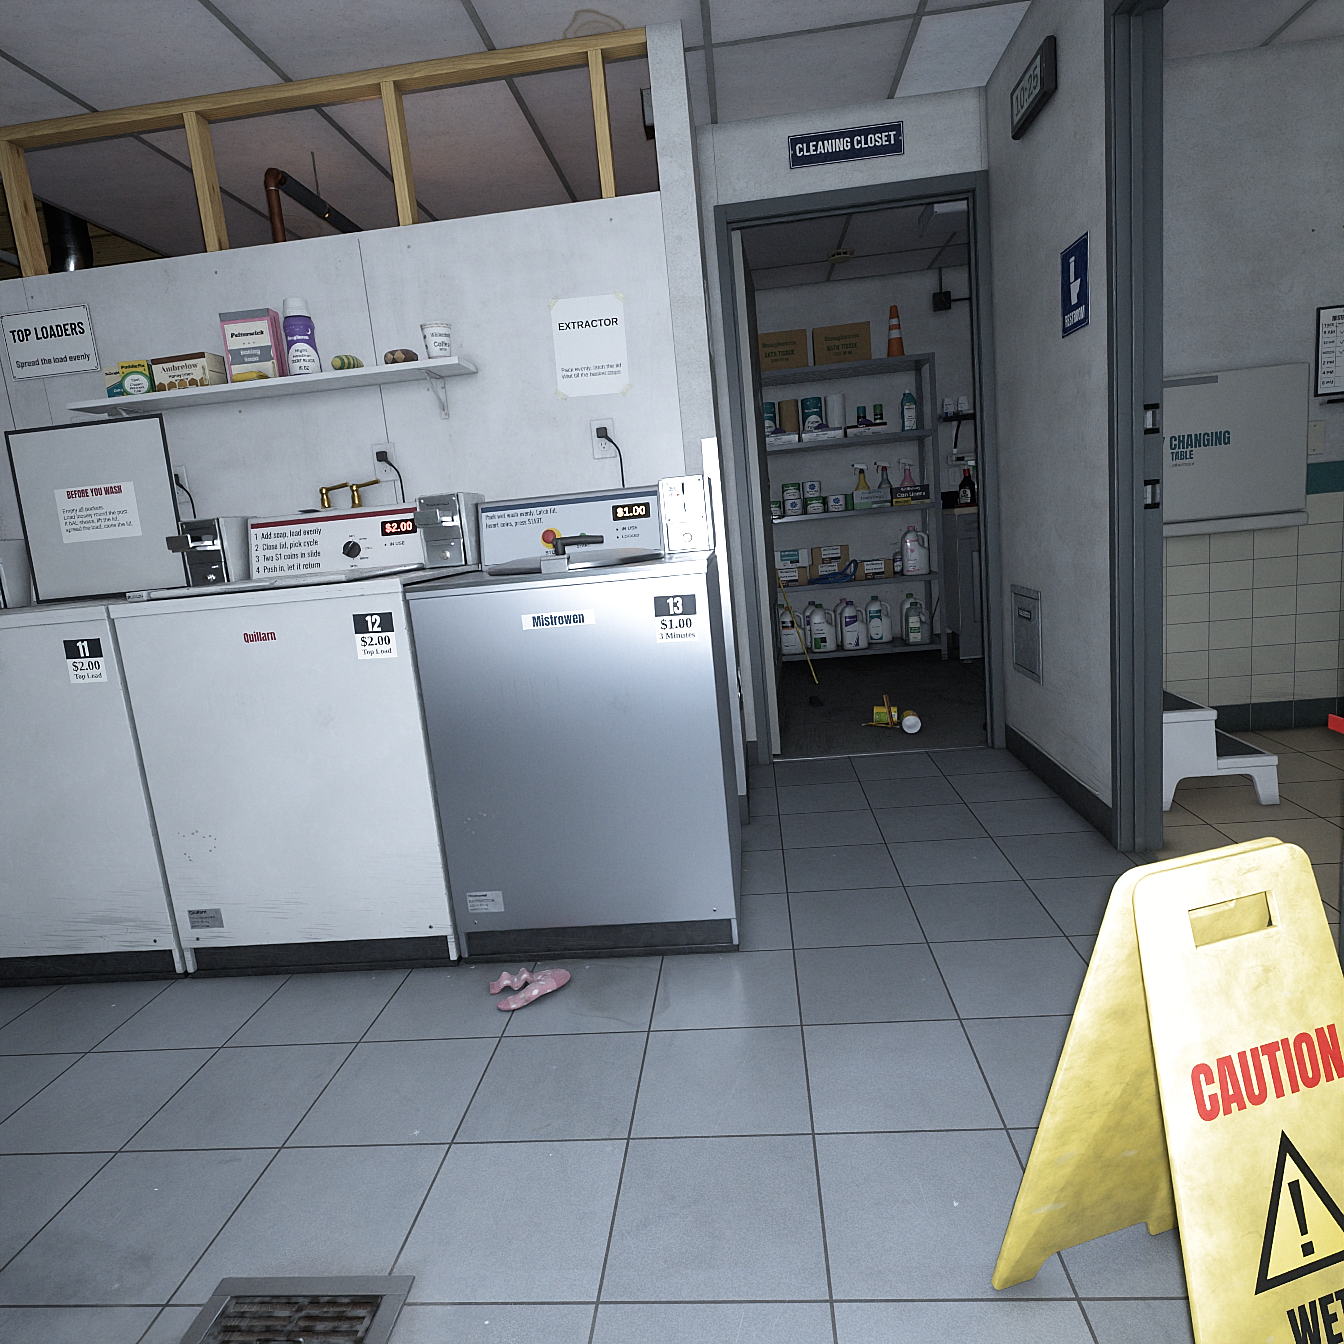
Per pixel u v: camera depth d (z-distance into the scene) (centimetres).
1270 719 324.7
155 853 204.2
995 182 292.9
